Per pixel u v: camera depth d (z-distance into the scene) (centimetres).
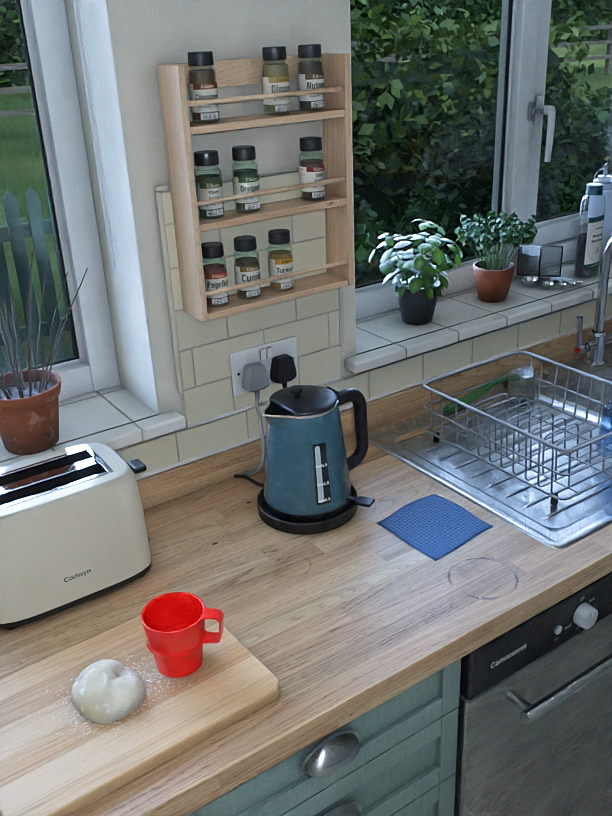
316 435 139.6
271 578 133.7
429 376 187.2
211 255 140.2
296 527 143.9
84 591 128.4
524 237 193.7
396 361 179.9
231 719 105.8
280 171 149.3
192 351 150.1
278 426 140.1
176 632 107.0
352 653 117.3
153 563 138.7
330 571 134.8
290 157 149.5
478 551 138.1
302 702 109.3
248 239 143.3
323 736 108.9
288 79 137.5
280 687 111.9
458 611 124.6
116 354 161.5
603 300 200.0
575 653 145.9
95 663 109.3
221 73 135.1
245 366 156.1
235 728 105.8
